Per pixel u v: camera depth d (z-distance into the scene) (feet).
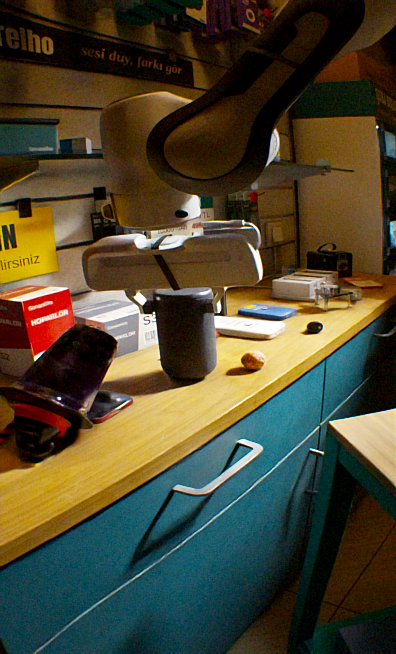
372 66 4.109
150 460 1.481
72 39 2.136
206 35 2.860
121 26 2.386
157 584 1.701
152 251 1.737
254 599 2.742
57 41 2.069
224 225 1.715
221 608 2.322
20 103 2.065
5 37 1.842
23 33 1.905
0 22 1.803
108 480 1.365
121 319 2.404
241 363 2.286
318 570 2.143
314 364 2.407
